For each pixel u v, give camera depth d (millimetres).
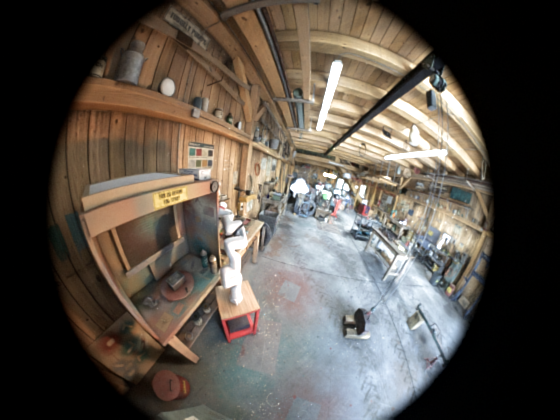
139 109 382
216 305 1266
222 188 1789
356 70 1053
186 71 596
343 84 1372
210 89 951
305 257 2822
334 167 9334
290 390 599
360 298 1728
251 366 822
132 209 293
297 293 1872
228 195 1998
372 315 1360
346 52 703
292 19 517
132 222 520
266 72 1162
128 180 382
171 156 854
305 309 1593
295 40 752
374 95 1246
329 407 367
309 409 390
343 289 1959
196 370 629
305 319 1436
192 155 1087
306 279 2184
